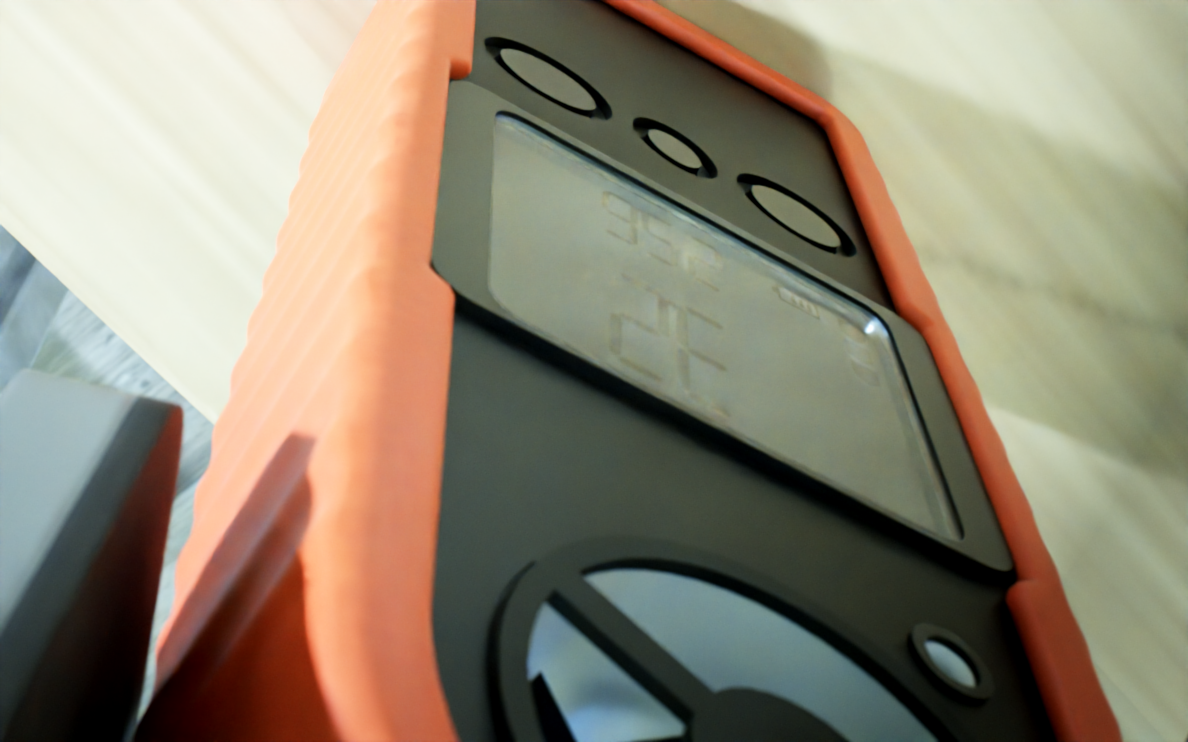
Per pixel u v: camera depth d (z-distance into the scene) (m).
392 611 0.060
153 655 1.253
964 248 0.155
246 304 0.162
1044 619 0.085
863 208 0.130
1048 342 0.158
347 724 0.055
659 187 0.112
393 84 0.105
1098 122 0.150
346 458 0.068
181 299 0.162
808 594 0.079
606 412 0.084
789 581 0.079
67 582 0.057
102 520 0.061
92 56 0.154
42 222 0.160
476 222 0.093
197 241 0.160
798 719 0.068
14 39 0.154
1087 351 0.158
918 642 0.079
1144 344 0.157
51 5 0.153
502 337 0.085
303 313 0.090
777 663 0.077
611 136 0.118
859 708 0.076
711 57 0.146
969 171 0.152
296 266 0.102
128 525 0.065
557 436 0.080
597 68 0.129
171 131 0.156
